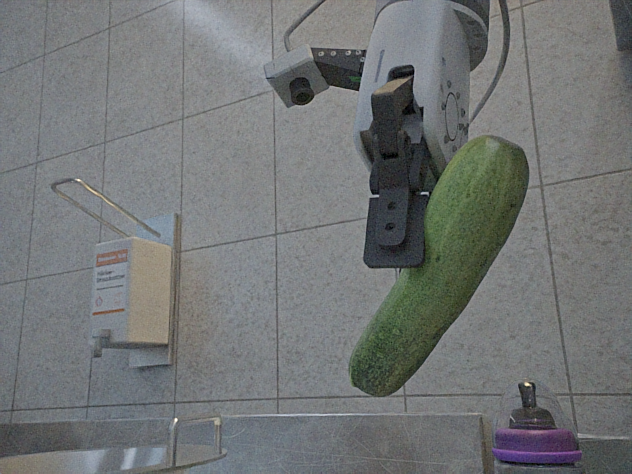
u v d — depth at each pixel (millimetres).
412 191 315
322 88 439
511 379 729
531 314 732
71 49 1311
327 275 885
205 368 965
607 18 758
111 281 966
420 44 340
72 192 1219
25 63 1385
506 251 761
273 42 1028
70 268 1176
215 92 1075
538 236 745
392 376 340
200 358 974
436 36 342
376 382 343
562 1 790
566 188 740
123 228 1125
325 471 805
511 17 820
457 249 296
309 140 950
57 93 1306
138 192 1124
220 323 968
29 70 1372
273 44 1027
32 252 1243
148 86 1167
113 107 1207
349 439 796
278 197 959
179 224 1056
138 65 1193
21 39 1410
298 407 866
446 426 737
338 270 877
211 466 897
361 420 793
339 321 860
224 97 1061
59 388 1123
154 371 1017
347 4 964
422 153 321
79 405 1088
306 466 820
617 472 638
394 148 308
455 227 291
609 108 735
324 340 866
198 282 1008
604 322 692
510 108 795
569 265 721
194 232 1035
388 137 307
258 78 1030
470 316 767
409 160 316
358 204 882
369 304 841
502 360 738
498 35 824
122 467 675
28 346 1189
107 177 1176
